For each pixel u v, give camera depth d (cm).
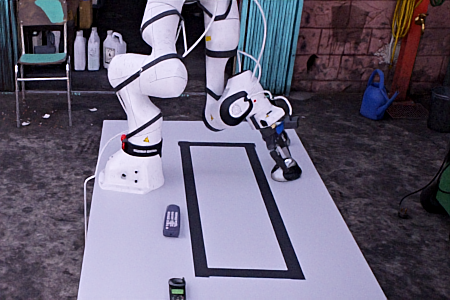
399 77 441.3
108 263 158.5
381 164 363.8
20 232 311.2
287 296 144.5
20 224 318.0
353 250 160.1
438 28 441.0
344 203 325.9
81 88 500.3
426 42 446.6
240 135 226.8
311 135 403.8
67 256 290.9
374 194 333.3
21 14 433.8
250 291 146.6
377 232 300.3
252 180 195.7
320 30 451.8
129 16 716.4
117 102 469.7
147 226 173.6
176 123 238.8
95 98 478.6
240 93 185.9
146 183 190.4
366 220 310.4
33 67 516.3
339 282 148.5
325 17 446.3
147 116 182.5
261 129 189.8
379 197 330.4
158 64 174.1
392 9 438.5
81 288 149.7
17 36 475.9
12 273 280.6
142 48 597.1
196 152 215.2
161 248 163.7
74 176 363.5
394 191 335.3
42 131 424.6
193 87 492.9
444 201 298.8
